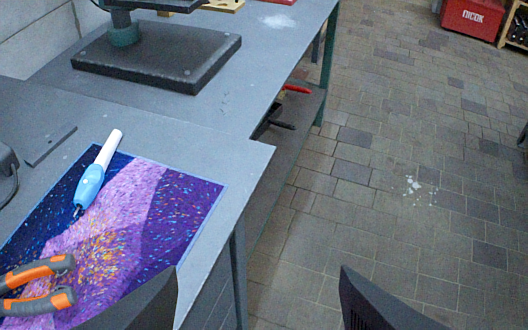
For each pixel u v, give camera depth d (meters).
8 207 0.454
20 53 0.785
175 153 0.537
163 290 0.103
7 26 0.723
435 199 1.640
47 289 0.377
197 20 1.033
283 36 0.969
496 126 2.046
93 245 0.423
